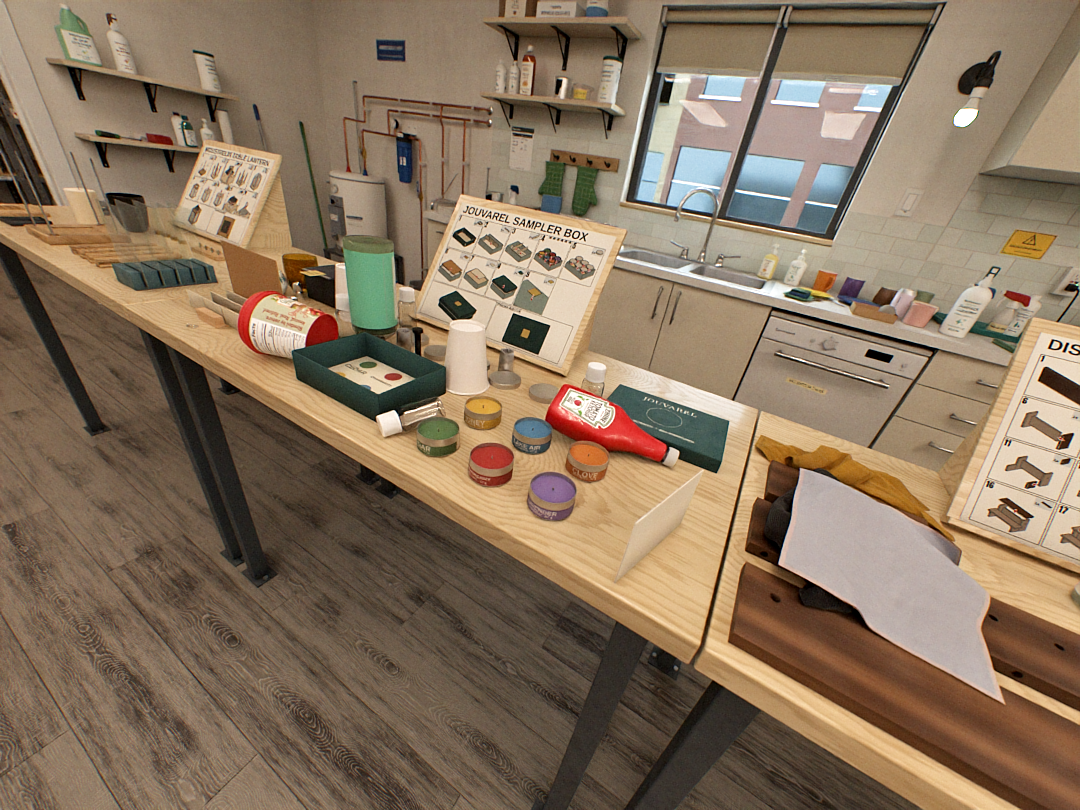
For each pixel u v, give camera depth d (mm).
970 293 1503
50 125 2260
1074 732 341
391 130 3151
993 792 307
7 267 1345
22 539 1245
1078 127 1362
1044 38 1519
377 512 1546
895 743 328
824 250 2080
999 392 589
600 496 533
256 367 685
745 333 1859
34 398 1814
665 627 388
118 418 1784
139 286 889
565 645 1214
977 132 1686
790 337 1777
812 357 1767
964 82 1641
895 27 1729
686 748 490
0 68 2108
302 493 1571
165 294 896
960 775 315
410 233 3452
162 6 2456
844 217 2029
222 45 2742
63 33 2105
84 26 2172
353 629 1162
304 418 603
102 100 2391
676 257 2373
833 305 1775
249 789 851
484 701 1056
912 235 1894
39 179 3384
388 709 1009
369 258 708
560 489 497
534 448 583
